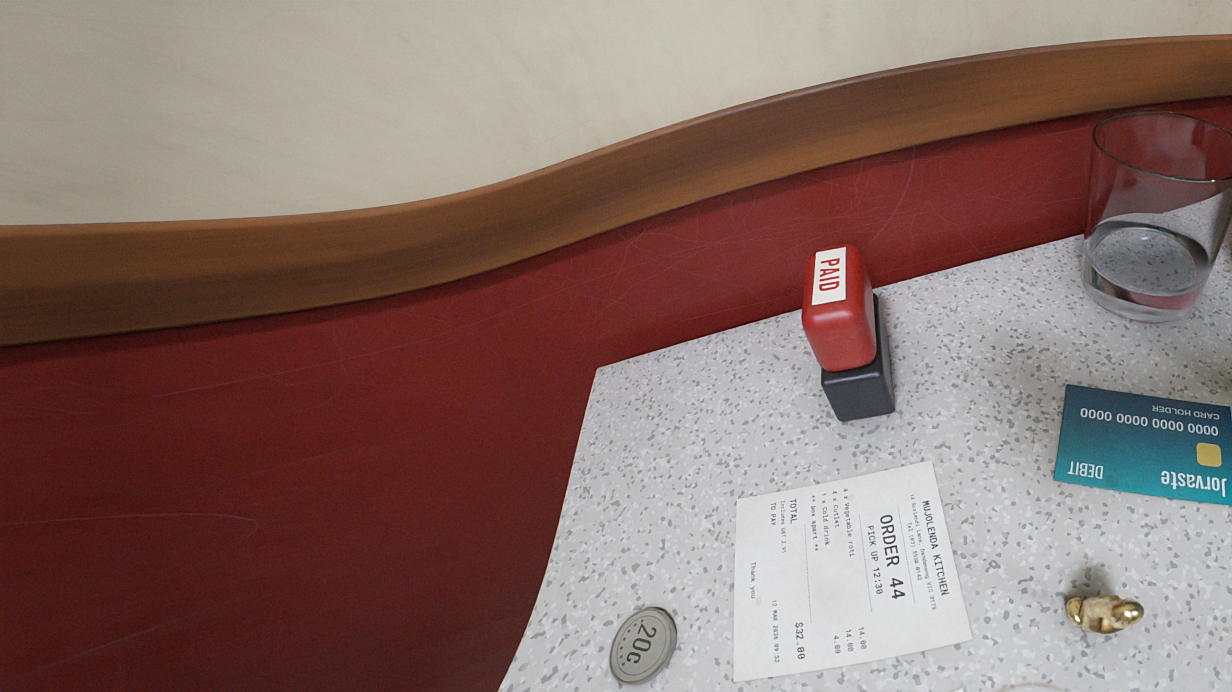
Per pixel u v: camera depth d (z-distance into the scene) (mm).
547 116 185
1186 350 246
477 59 162
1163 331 257
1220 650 143
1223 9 254
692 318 292
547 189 199
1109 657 147
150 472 246
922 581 174
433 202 184
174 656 352
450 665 530
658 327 287
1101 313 271
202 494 262
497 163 189
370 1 148
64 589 283
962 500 199
